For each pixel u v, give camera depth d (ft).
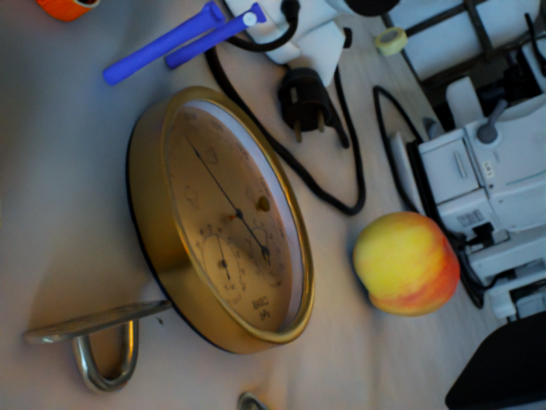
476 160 2.316
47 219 0.629
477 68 18.442
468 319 2.757
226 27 0.961
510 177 2.208
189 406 0.724
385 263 1.382
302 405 0.987
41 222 0.620
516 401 0.238
